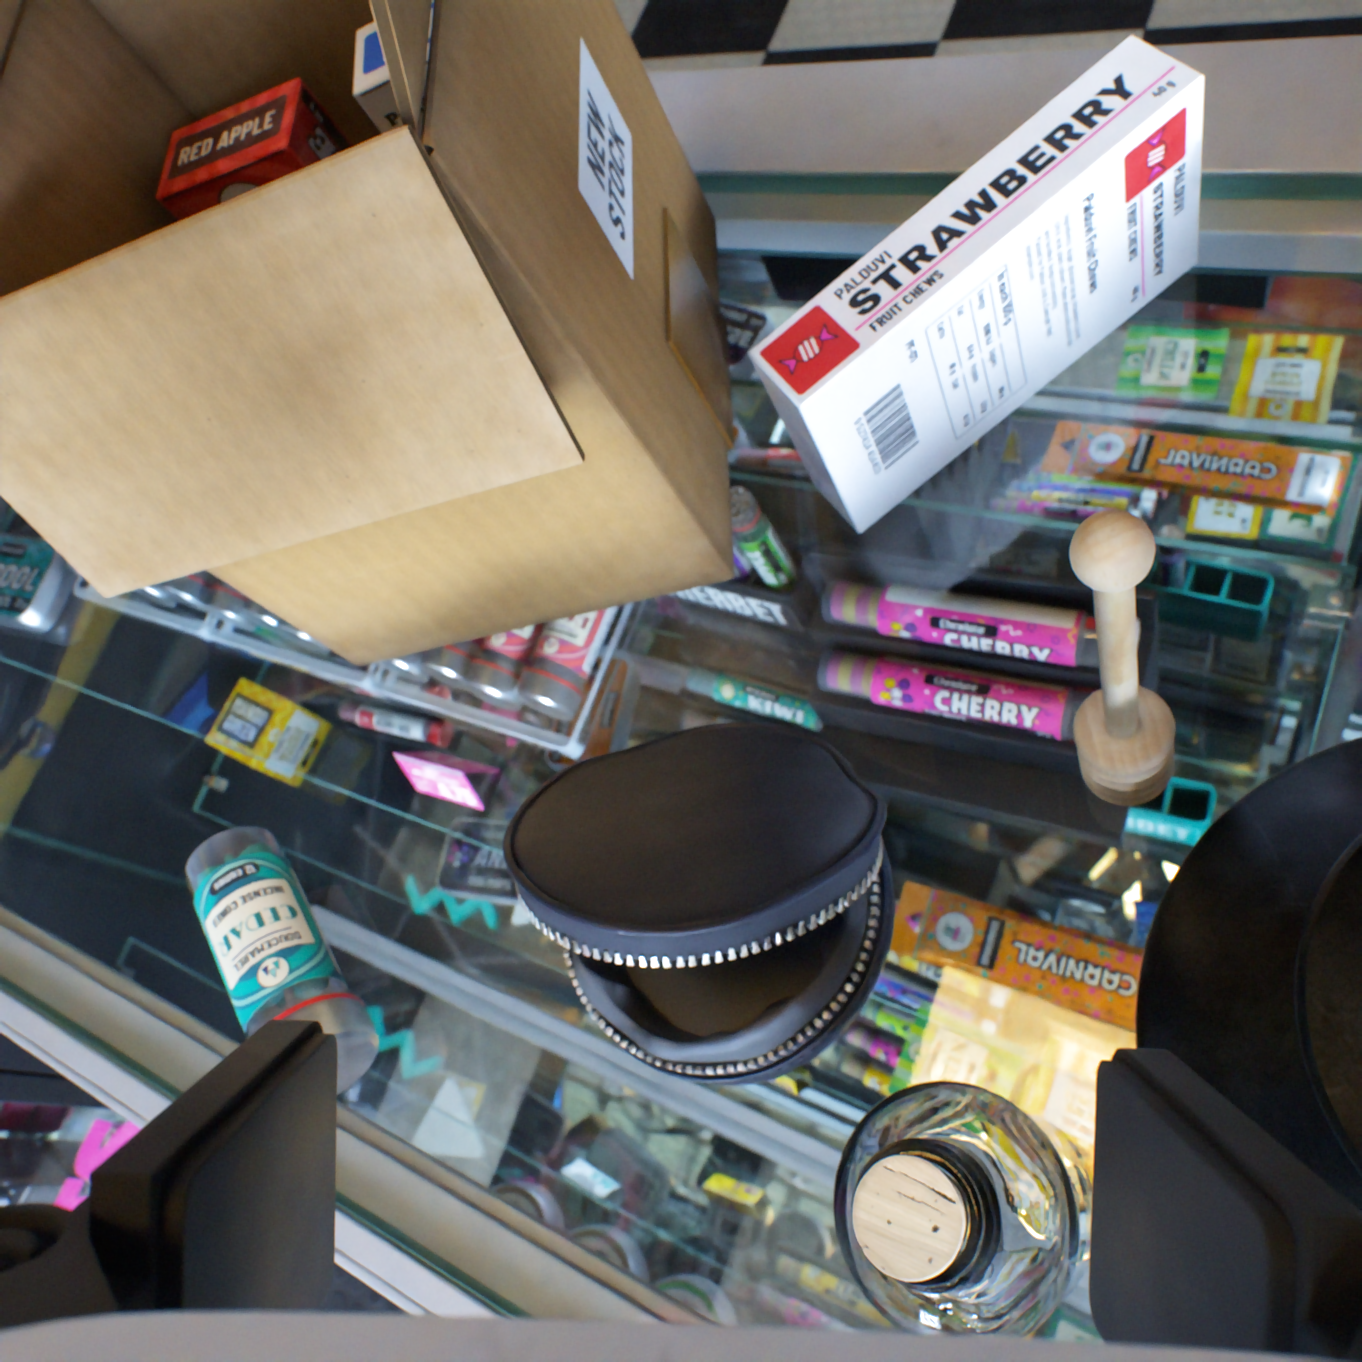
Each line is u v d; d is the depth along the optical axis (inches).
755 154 14.88
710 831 9.28
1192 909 8.79
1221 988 8.32
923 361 10.55
